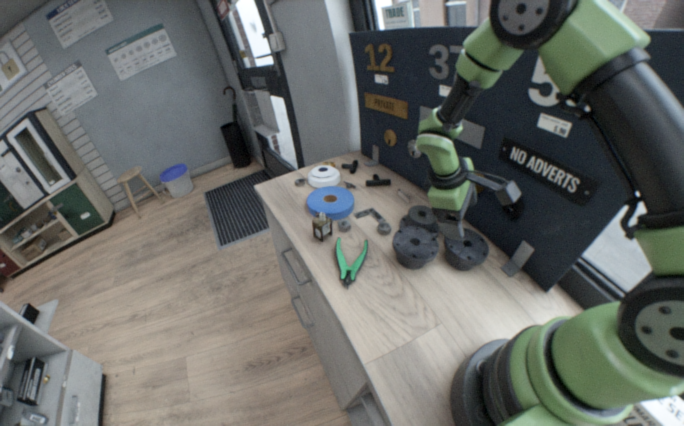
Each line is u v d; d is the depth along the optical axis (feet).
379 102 1.720
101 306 5.477
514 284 0.854
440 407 0.729
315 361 2.996
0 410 2.679
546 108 0.434
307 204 2.149
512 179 0.792
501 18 0.209
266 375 3.119
